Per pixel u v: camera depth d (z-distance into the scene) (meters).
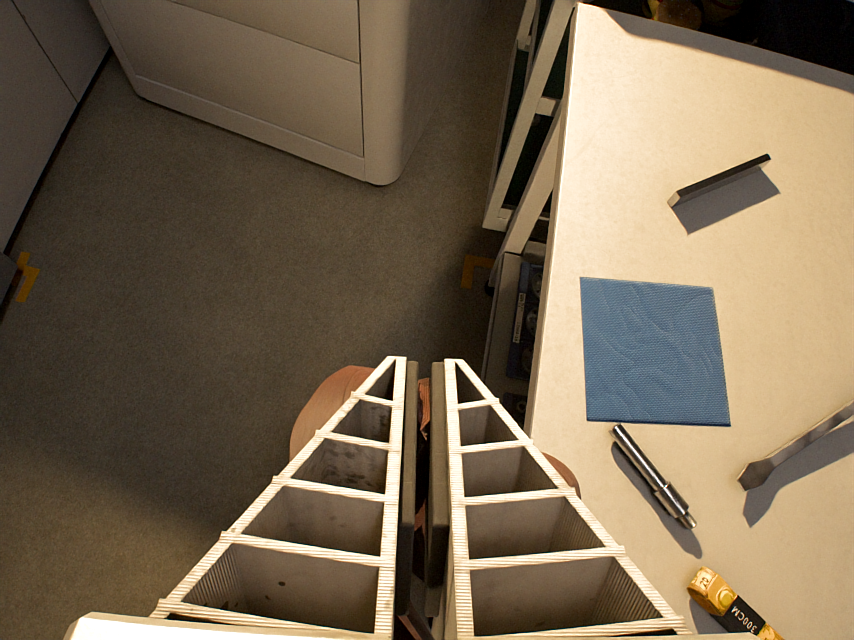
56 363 1.200
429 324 1.298
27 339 1.212
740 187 0.579
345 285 1.315
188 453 1.160
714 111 0.612
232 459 1.163
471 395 0.090
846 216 0.579
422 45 1.102
